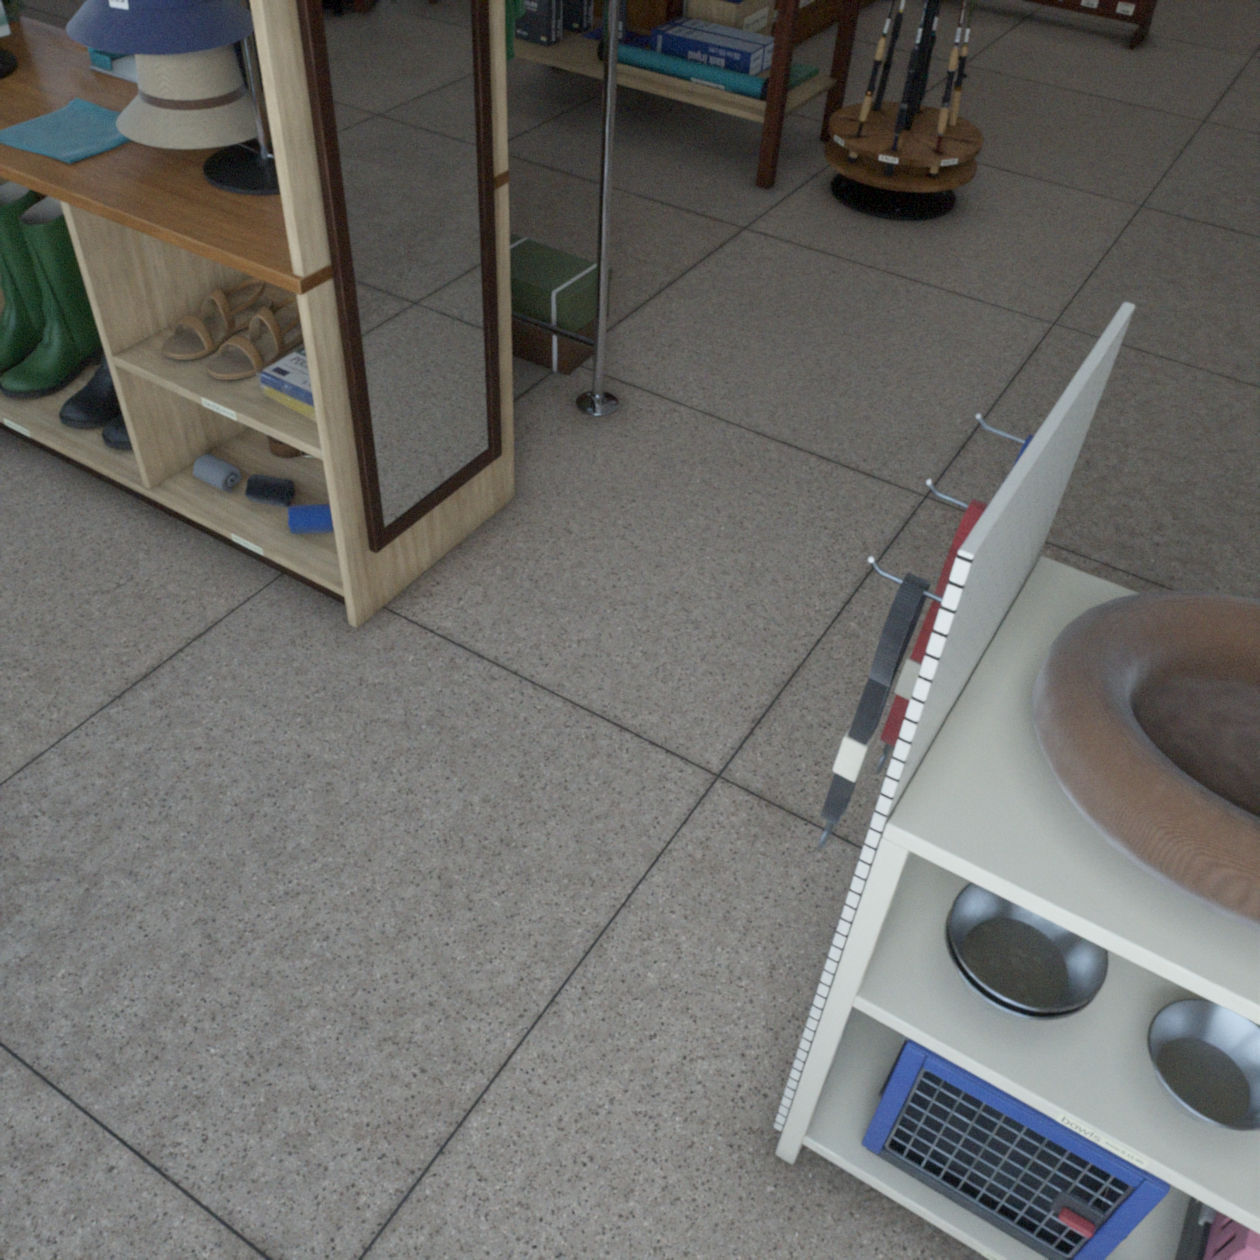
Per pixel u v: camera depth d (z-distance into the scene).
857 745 1.138
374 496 2.109
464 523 2.460
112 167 2.016
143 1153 1.534
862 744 1.137
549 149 4.050
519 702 2.151
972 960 1.269
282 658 2.204
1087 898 1.014
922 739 1.054
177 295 2.272
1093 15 5.550
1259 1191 1.124
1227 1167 1.139
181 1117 1.570
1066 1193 1.303
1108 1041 1.230
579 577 2.414
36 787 1.958
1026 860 1.040
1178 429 2.936
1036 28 5.354
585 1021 1.699
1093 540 2.588
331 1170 1.530
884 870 1.102
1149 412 2.988
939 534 2.577
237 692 2.135
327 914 1.808
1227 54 5.207
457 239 2.028
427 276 1.998
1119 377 3.108
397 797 1.978
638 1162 1.556
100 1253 1.445
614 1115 1.601
